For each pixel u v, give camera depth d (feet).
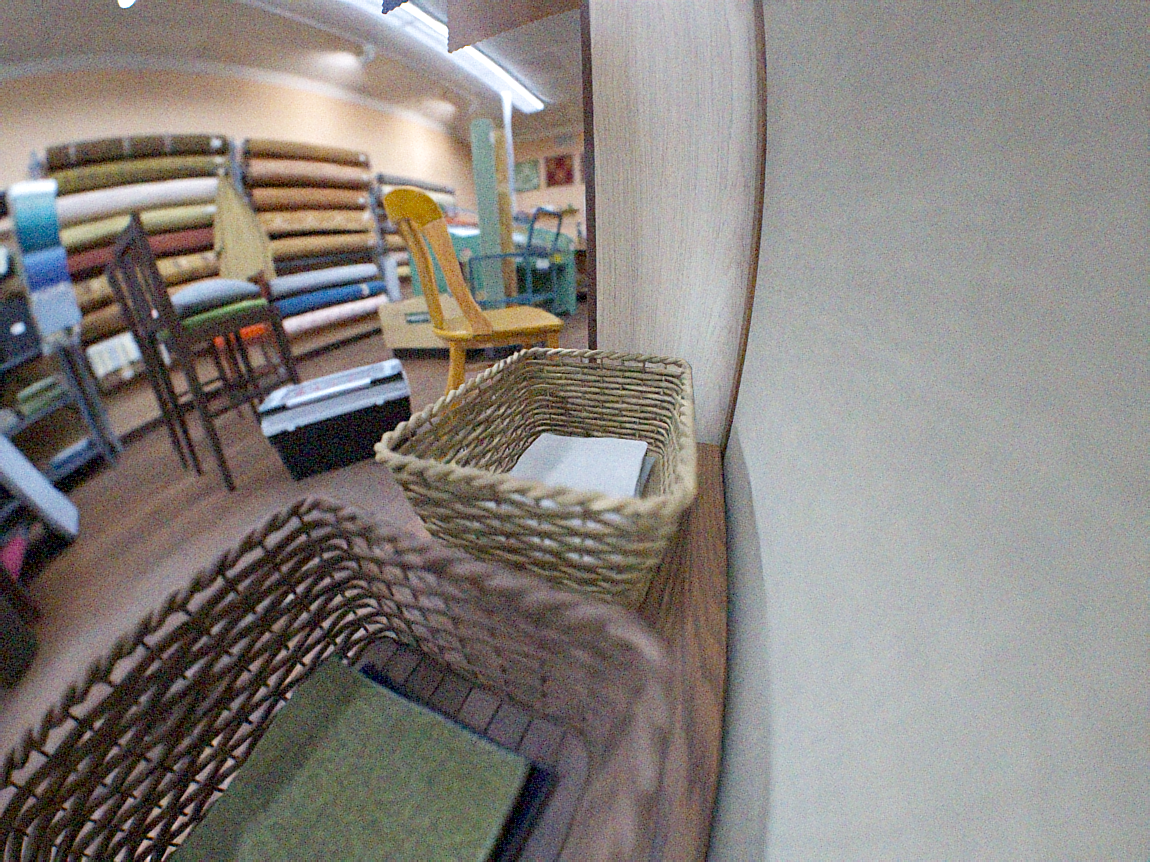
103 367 3.530
